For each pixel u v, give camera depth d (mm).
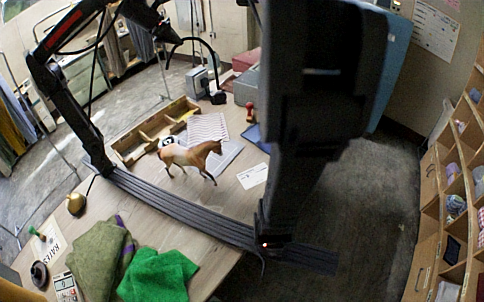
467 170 696
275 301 1024
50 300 288
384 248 1148
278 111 129
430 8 863
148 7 367
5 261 885
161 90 2810
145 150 664
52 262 376
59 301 282
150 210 523
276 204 246
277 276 1139
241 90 768
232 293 1078
